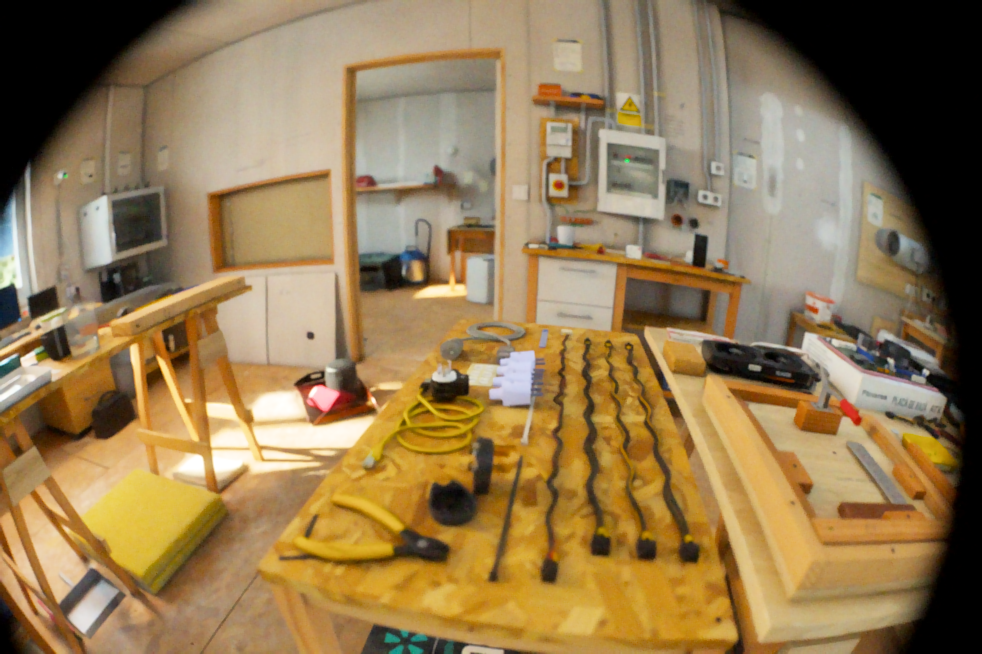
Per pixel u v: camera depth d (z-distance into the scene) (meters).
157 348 1.635
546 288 2.011
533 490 0.481
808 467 0.443
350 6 1.827
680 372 0.733
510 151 2.176
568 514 0.444
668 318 2.215
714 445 0.520
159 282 2.881
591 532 0.419
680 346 0.784
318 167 2.419
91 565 1.221
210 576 1.291
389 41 1.941
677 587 0.346
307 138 2.334
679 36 1.507
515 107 2.042
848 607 0.261
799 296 2.099
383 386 2.668
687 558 0.371
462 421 0.620
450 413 0.641
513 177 2.246
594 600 0.343
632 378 0.763
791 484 0.383
